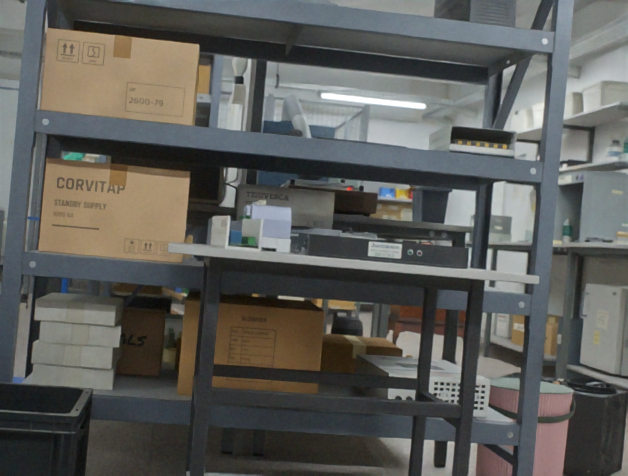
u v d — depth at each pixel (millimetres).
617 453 3639
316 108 11925
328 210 2995
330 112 11947
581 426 3461
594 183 6424
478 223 3359
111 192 2703
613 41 7464
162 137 2610
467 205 10904
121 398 2605
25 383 2519
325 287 2670
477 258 3359
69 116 2578
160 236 2724
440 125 12168
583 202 6416
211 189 3338
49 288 3263
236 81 3523
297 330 2754
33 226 9270
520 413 2759
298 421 2663
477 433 2729
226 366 2496
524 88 9373
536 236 2757
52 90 2603
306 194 2989
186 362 2724
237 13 2634
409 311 6417
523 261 8983
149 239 2719
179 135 2616
